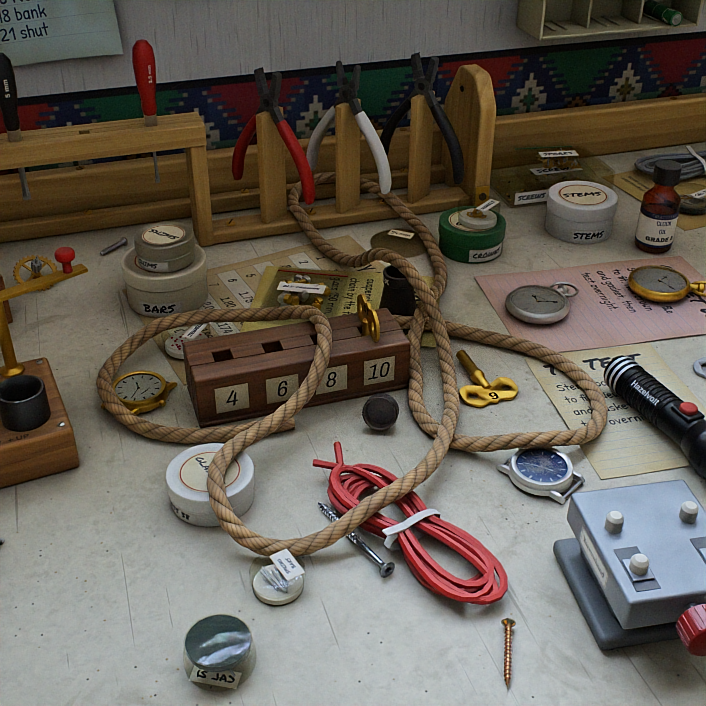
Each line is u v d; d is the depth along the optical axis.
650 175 0.973
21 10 0.784
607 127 0.997
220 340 0.646
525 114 0.971
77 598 0.509
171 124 0.779
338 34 0.883
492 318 0.745
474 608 0.505
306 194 0.816
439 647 0.484
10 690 0.461
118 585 0.517
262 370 0.619
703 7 0.990
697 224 0.882
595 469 0.597
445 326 0.691
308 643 0.486
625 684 0.466
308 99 0.909
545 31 0.910
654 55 1.003
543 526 0.556
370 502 0.536
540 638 0.489
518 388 0.669
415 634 0.491
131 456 0.606
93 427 0.630
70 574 0.524
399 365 0.653
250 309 0.695
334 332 0.655
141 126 0.776
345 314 0.745
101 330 0.728
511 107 0.983
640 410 0.629
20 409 0.567
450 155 0.849
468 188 0.900
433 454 0.576
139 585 0.517
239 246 0.842
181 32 0.837
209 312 0.694
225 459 0.555
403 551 0.531
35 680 0.466
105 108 0.852
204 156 0.793
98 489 0.581
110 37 0.811
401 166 0.946
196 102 0.876
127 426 0.622
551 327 0.733
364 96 0.925
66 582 0.519
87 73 0.831
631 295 0.775
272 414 0.597
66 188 0.850
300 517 0.562
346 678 0.469
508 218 0.890
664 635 0.480
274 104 0.796
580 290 0.781
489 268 0.811
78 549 0.539
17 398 0.589
